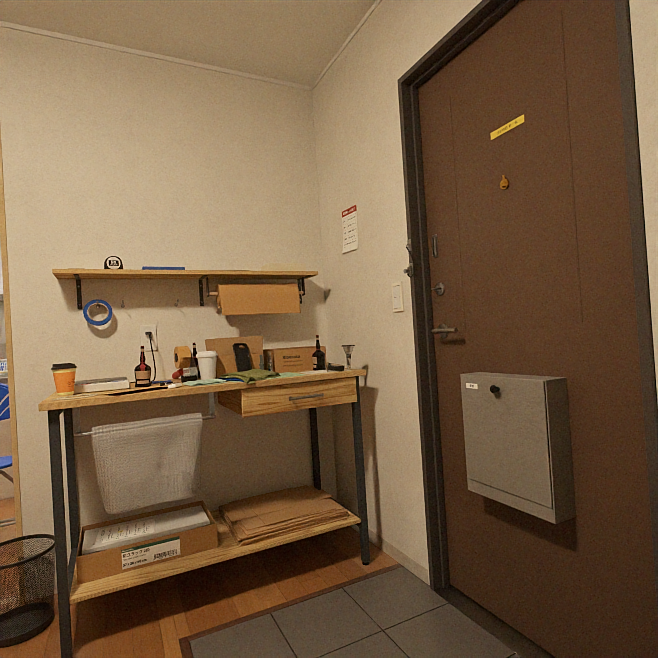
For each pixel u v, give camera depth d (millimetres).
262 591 1773
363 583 1785
